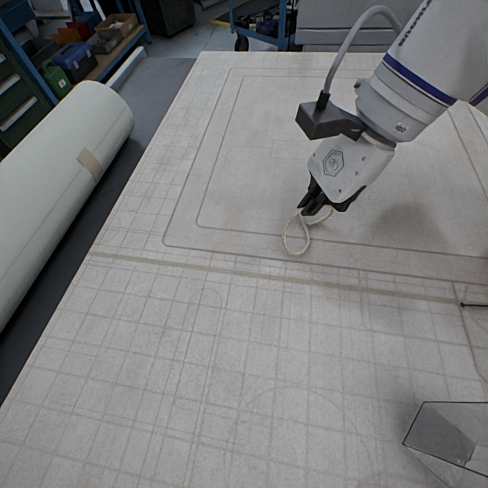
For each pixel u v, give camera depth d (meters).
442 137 0.664
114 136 0.667
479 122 0.688
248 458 0.340
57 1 3.783
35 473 0.345
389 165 0.620
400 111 0.283
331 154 0.377
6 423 0.378
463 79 0.249
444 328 0.413
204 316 0.447
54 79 1.961
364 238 0.513
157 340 0.429
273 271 0.486
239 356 0.409
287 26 2.252
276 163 0.647
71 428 0.370
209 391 0.385
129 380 0.399
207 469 0.337
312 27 1.124
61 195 0.531
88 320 0.455
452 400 0.361
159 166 0.667
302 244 0.514
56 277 0.545
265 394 0.378
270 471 0.332
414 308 0.433
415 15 0.258
